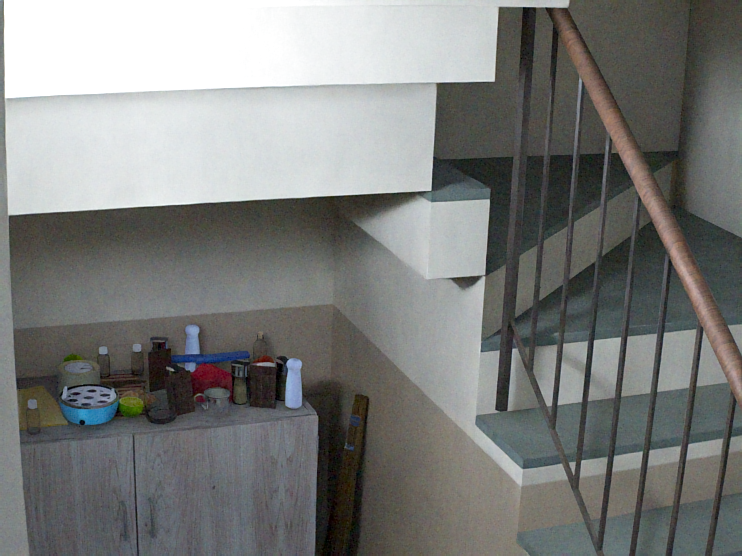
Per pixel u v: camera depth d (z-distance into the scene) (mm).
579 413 3169
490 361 3111
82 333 3791
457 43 2548
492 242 3217
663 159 4184
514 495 2972
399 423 3600
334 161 2829
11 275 3665
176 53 2362
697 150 4224
